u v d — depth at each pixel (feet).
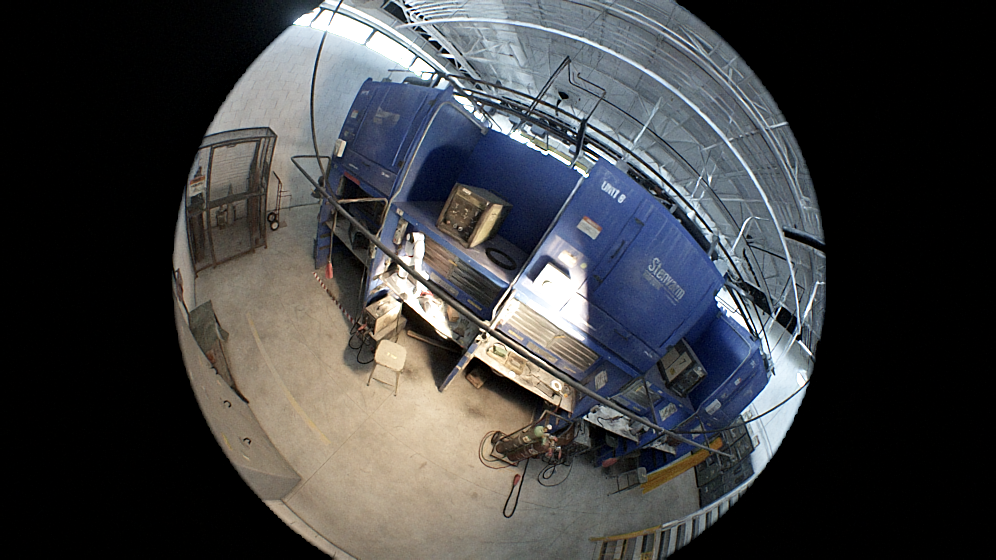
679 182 15.029
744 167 2.131
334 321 7.403
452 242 5.618
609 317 4.713
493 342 7.949
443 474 4.853
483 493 4.691
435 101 4.255
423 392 7.453
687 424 6.579
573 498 5.215
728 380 3.801
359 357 6.974
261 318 4.595
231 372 2.030
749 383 3.186
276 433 2.290
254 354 3.452
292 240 8.671
